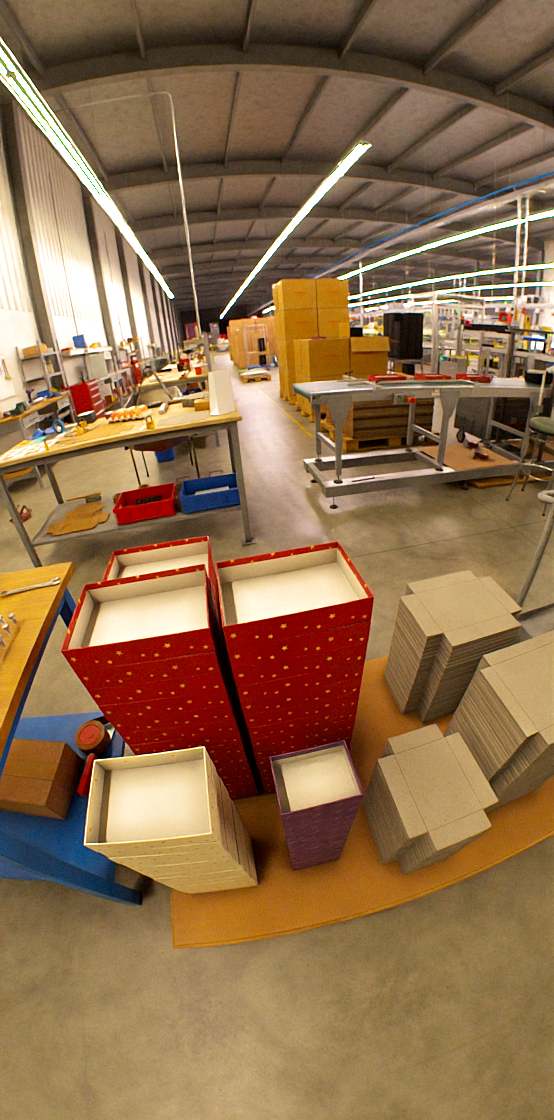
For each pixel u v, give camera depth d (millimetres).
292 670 614
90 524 2279
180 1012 525
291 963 630
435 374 2617
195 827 429
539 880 686
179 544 860
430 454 3025
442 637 900
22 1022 442
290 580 685
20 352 4505
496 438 3276
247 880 642
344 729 775
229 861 497
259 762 797
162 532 2620
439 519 2449
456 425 3750
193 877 554
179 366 4748
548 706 586
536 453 2980
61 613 879
